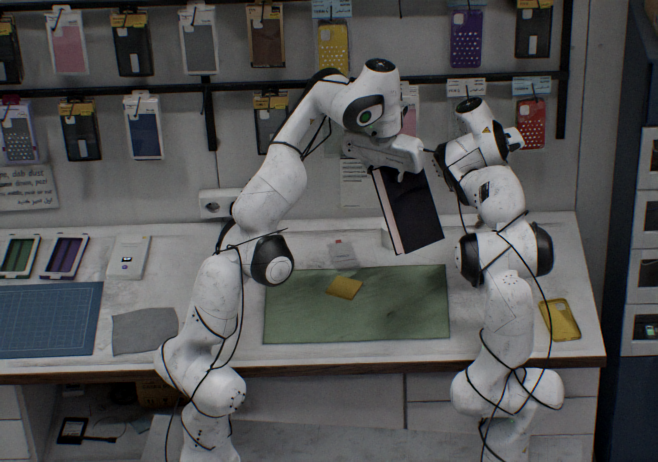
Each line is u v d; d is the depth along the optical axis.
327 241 4.216
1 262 4.172
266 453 3.769
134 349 3.882
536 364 3.804
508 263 3.289
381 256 4.152
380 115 3.417
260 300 4.023
